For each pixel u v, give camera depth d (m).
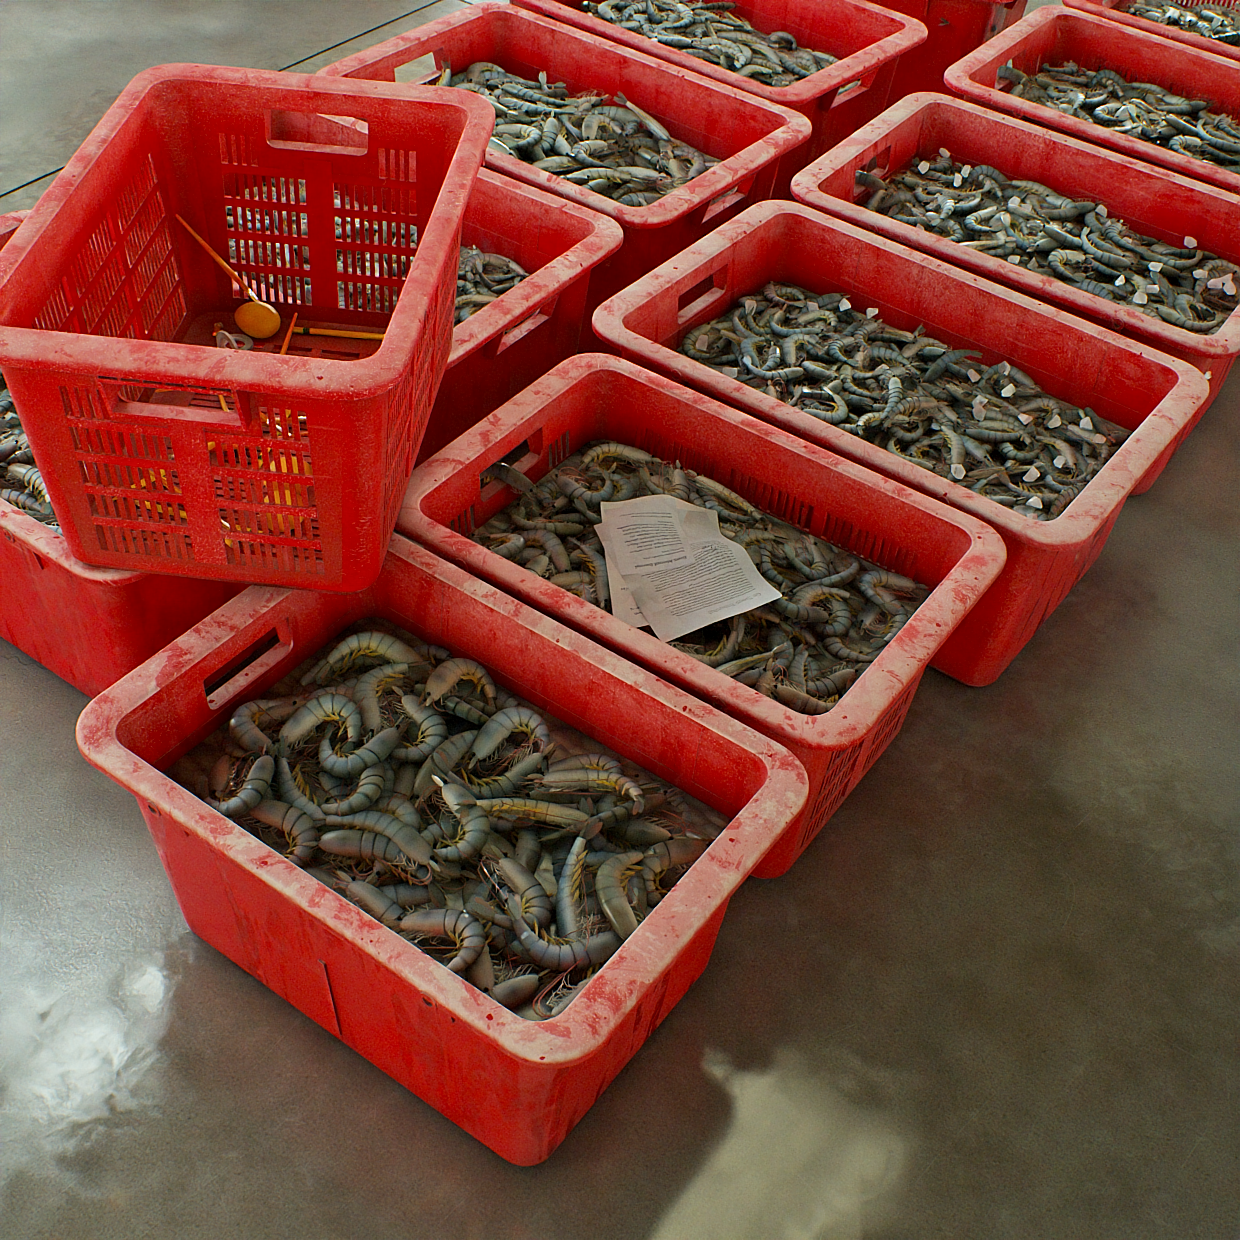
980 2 3.041
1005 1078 1.644
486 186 2.345
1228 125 2.778
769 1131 1.584
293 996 1.624
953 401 2.161
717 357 2.213
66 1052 1.600
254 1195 1.502
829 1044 1.662
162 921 1.725
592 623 1.651
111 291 1.732
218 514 1.572
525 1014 1.417
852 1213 1.525
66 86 3.184
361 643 1.709
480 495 1.888
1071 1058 1.666
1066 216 2.505
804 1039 1.665
